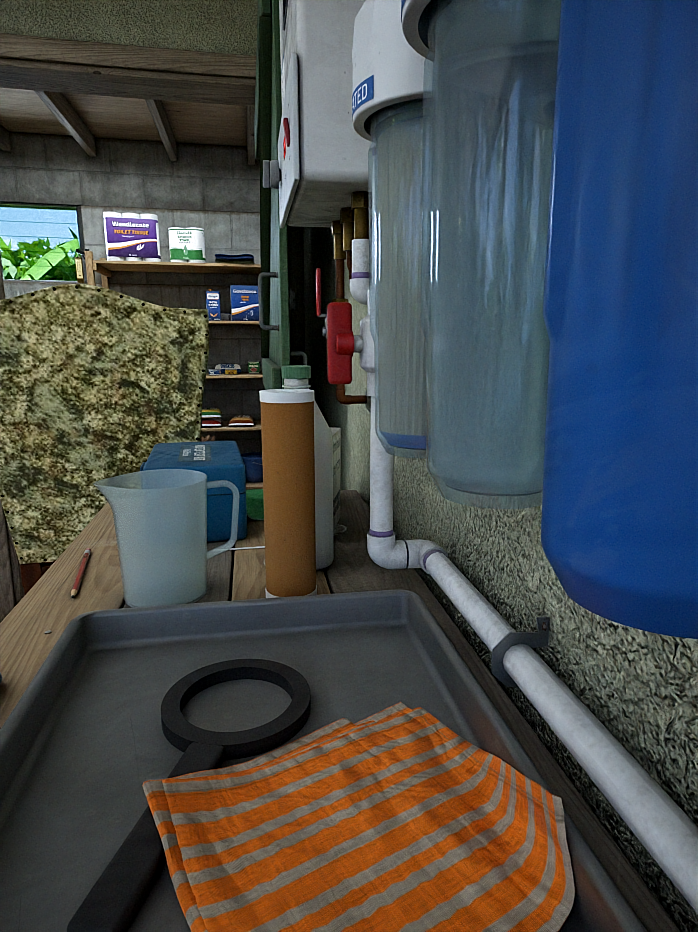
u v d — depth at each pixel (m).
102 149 4.090
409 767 0.426
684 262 0.163
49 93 3.147
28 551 1.854
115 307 1.664
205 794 0.391
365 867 0.347
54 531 1.849
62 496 1.817
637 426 0.177
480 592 0.612
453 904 0.326
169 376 1.757
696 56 0.153
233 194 4.268
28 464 1.764
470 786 0.411
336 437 0.976
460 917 0.319
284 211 0.943
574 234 0.188
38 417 1.724
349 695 0.519
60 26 2.062
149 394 1.764
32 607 0.706
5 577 2.378
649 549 0.181
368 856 0.355
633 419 0.177
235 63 2.142
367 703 0.508
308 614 0.631
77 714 0.497
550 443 0.211
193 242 3.949
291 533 0.685
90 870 0.353
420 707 0.499
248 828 0.374
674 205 0.160
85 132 3.829
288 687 0.520
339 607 0.635
